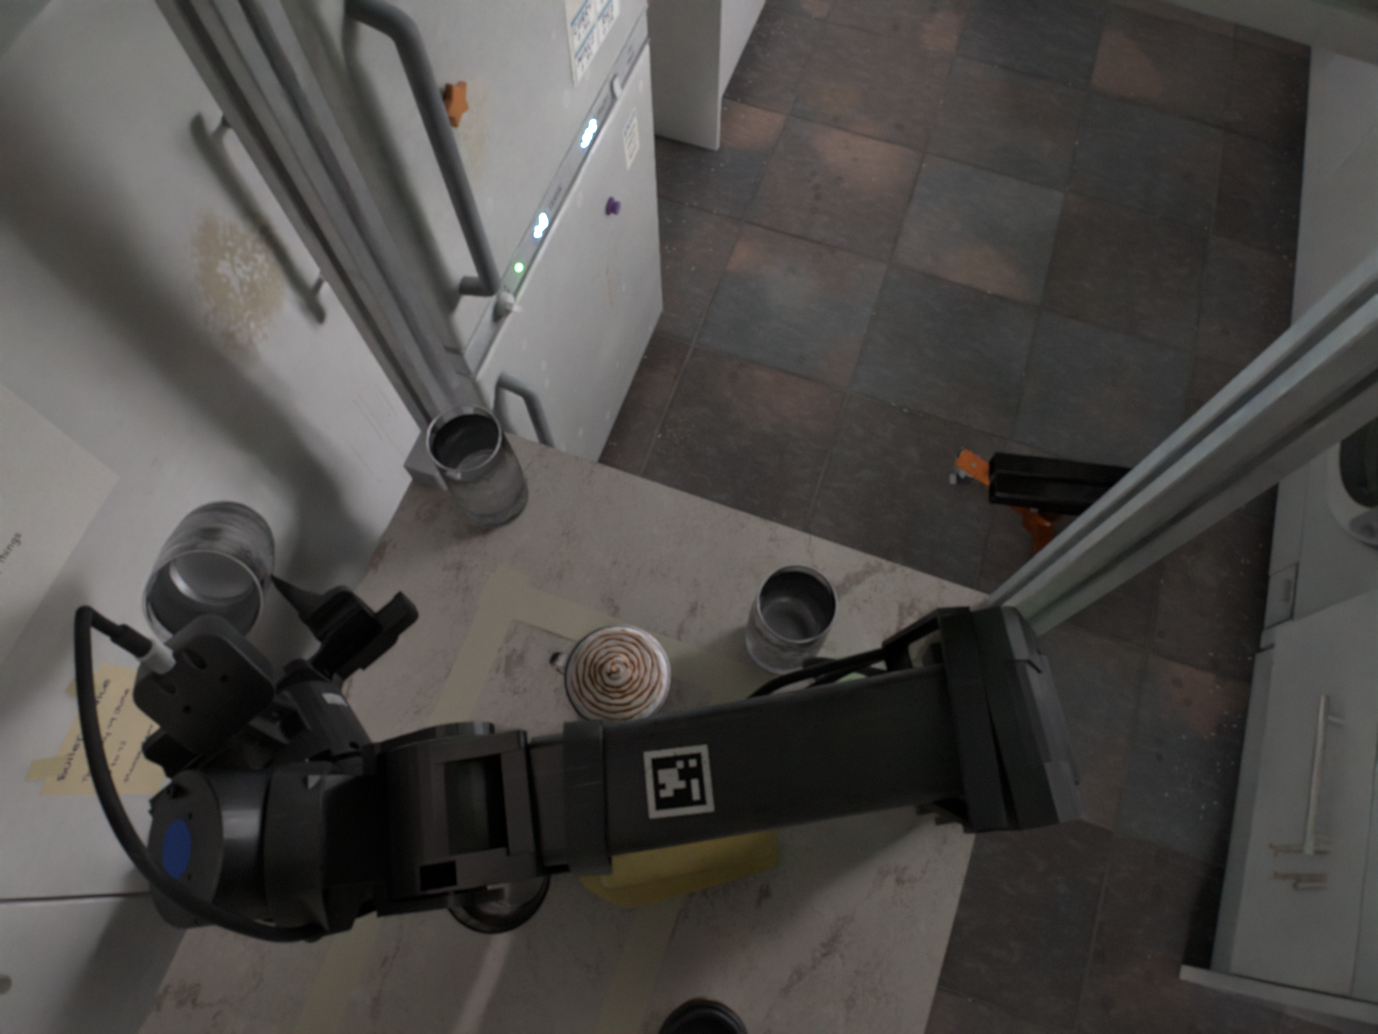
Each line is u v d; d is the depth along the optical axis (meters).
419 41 0.620
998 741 0.331
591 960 0.709
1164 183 2.067
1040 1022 1.443
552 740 0.361
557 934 0.716
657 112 2.046
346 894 0.374
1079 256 1.989
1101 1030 1.435
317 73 0.628
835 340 1.910
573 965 0.707
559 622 0.809
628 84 1.212
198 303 0.630
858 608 0.813
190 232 0.600
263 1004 0.695
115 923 0.755
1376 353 0.338
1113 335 1.915
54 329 0.517
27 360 0.506
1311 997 1.136
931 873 0.731
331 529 0.923
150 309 0.587
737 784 0.344
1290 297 1.953
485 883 0.339
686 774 0.347
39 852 0.637
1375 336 0.330
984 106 2.151
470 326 0.973
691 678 0.790
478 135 0.847
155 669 0.365
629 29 1.142
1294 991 1.173
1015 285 1.960
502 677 0.791
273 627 0.871
